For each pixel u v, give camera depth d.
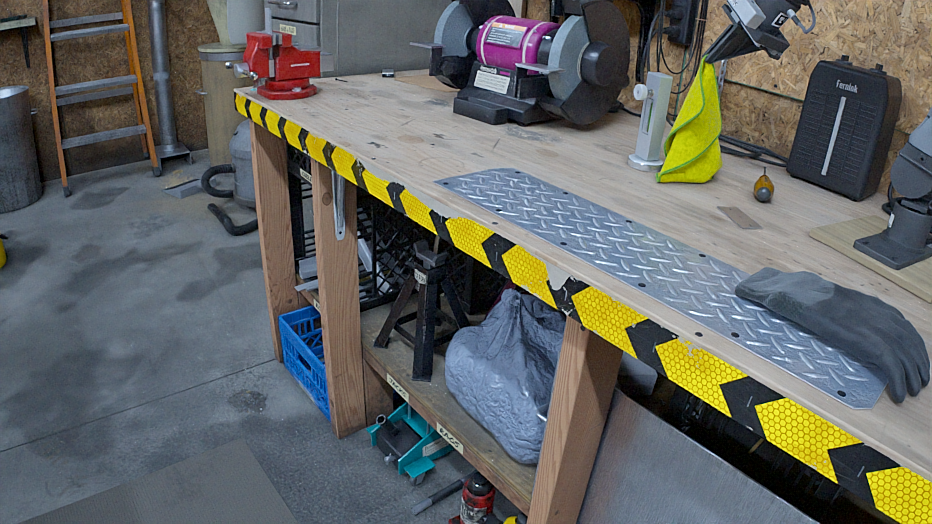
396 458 1.375
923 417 0.411
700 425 0.941
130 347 1.757
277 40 1.221
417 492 1.361
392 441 1.397
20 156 2.600
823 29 0.986
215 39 3.430
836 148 0.914
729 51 0.821
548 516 0.824
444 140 1.029
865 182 0.892
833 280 0.635
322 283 1.281
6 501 1.135
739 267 0.649
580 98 1.089
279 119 1.176
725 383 0.494
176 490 1.274
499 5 1.270
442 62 1.229
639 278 0.606
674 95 1.319
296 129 1.113
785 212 0.834
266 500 1.288
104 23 2.936
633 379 1.259
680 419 0.979
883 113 0.834
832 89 0.895
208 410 1.544
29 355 1.647
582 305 0.617
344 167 0.982
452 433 1.177
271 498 1.295
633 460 0.785
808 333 0.522
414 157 0.930
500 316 1.228
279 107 1.211
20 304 1.901
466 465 1.454
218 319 1.952
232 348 1.813
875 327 0.484
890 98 0.828
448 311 1.559
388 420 1.380
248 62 1.235
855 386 0.448
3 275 2.074
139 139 3.372
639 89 0.902
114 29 2.773
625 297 0.571
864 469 0.397
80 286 2.058
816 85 0.918
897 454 0.374
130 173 3.229
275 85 1.279
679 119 0.865
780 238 0.739
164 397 1.568
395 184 0.860
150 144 3.097
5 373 1.549
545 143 1.056
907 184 0.659
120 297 2.018
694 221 0.767
